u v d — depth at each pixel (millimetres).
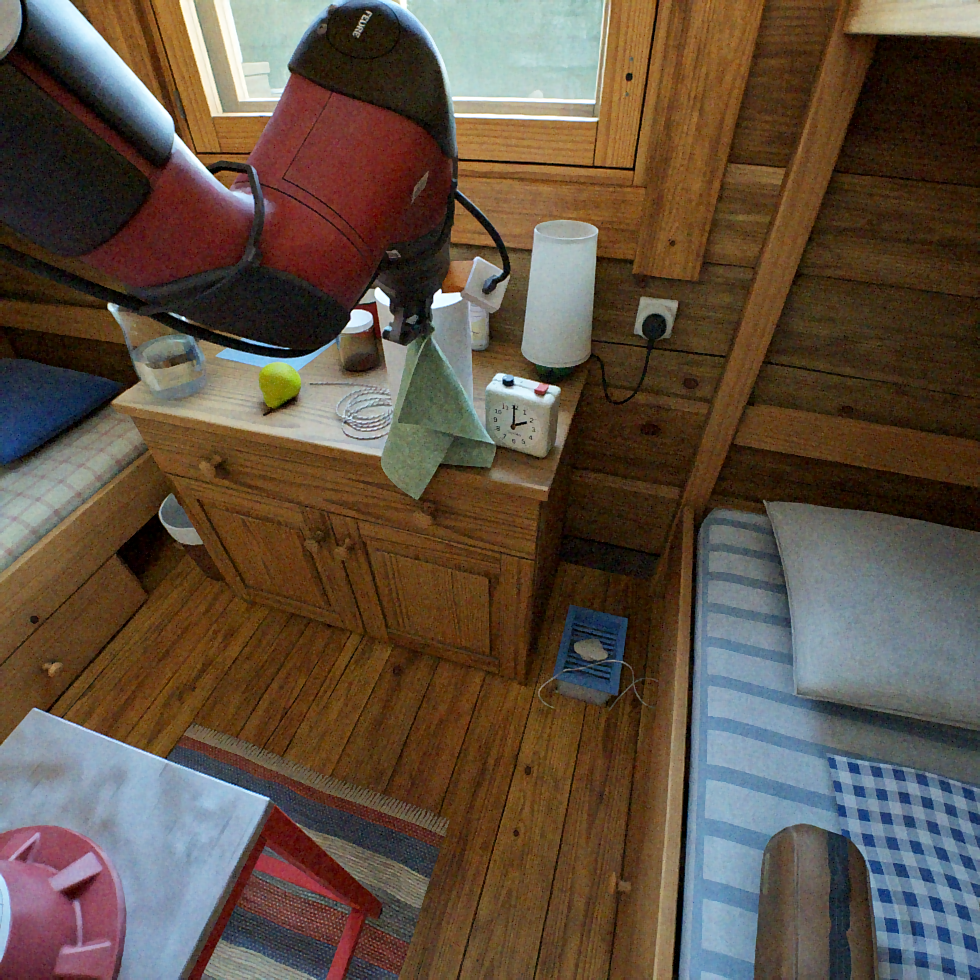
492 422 759
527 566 865
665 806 710
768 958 489
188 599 1396
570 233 821
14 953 304
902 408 902
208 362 1003
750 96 688
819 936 464
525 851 958
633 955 682
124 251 195
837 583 783
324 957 838
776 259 768
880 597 749
